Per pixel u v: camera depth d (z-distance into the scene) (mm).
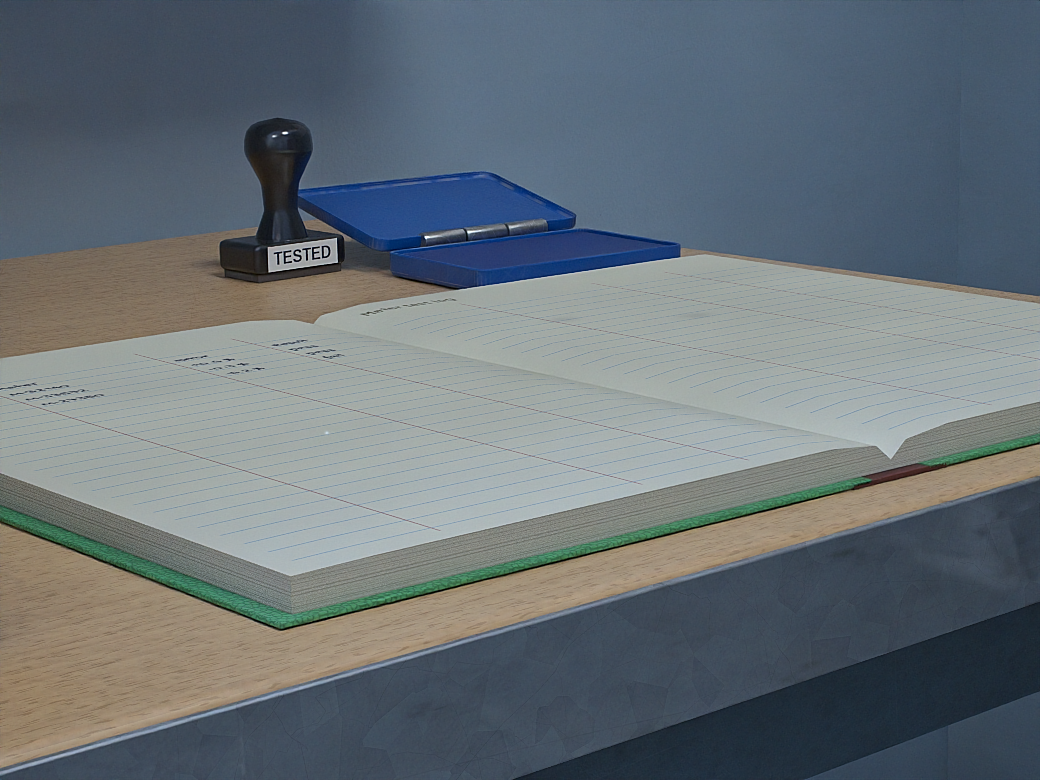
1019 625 776
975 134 1637
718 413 742
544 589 597
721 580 620
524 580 605
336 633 564
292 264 1074
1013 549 703
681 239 1481
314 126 1284
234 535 607
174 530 613
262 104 1259
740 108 1499
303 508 631
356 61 1296
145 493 650
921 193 1628
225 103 1244
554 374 819
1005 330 861
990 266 1644
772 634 637
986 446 729
